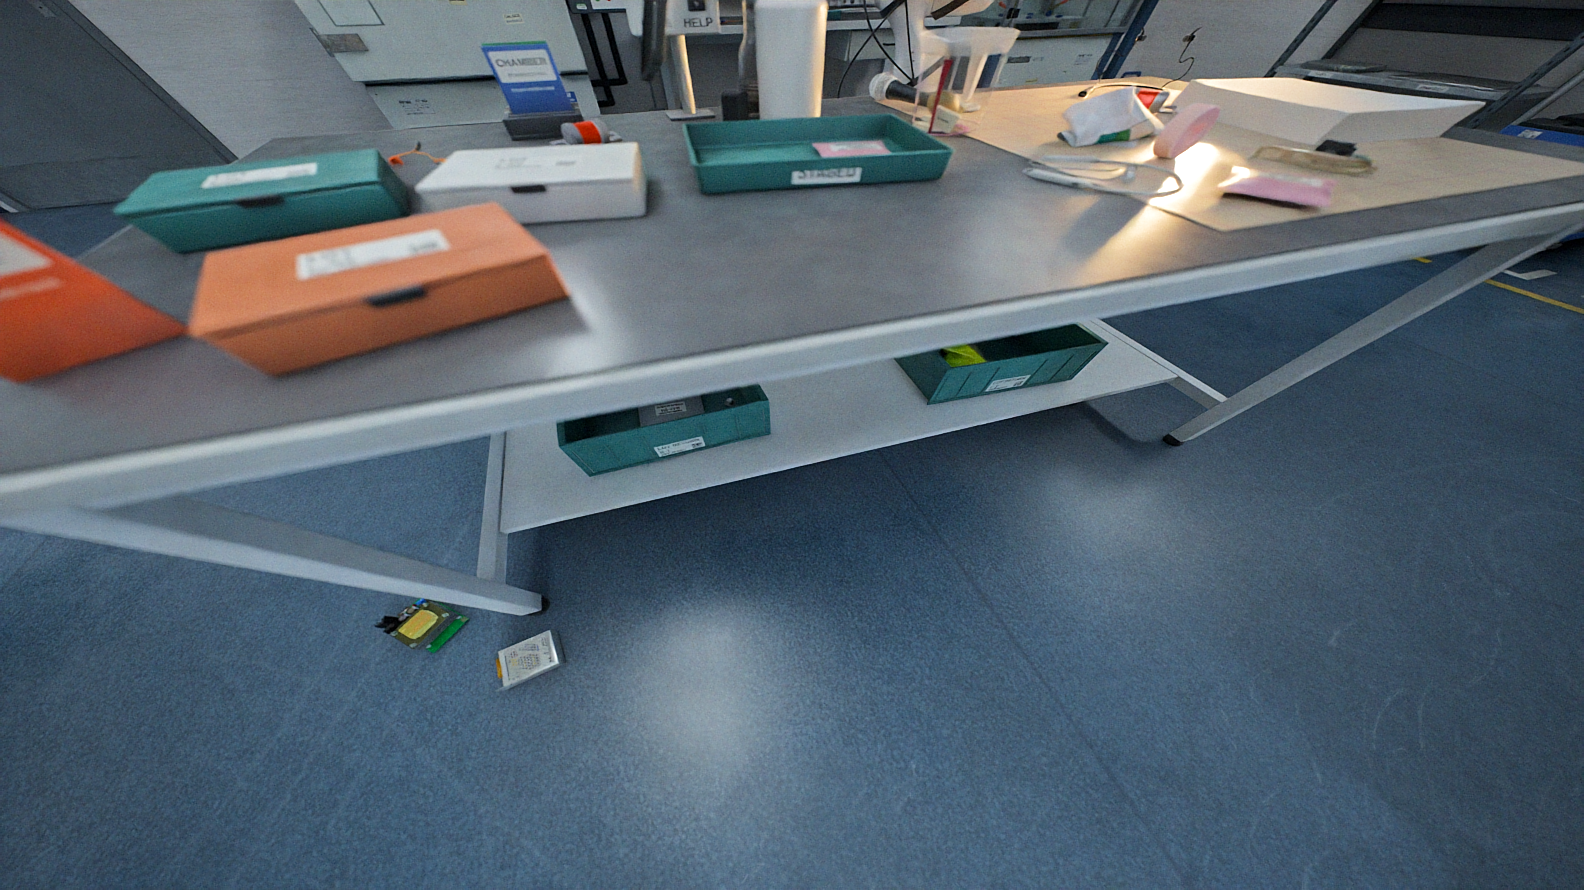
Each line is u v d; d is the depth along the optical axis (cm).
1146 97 73.6
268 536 42.0
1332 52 260.7
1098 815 68.4
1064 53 266.6
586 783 71.7
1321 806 68.9
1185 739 75.0
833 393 109.8
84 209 254.8
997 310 33.7
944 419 103.0
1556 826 67.0
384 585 55.9
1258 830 67.0
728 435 94.4
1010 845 66.2
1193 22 318.7
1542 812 68.1
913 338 33.4
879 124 64.3
